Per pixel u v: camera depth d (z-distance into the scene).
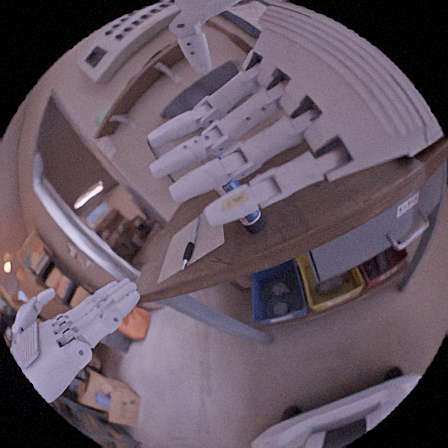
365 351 0.311
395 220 0.128
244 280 0.979
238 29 0.129
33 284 1.365
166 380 0.780
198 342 0.942
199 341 0.945
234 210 0.066
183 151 0.070
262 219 0.171
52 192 0.706
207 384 0.640
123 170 0.531
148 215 6.166
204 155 0.075
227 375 0.640
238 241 0.189
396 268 0.296
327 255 0.188
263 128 0.409
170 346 1.050
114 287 0.117
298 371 0.462
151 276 0.297
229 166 0.070
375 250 0.173
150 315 1.552
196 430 0.343
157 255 0.364
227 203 0.066
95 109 0.314
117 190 5.089
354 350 0.357
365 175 0.112
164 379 0.795
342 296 0.394
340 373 0.322
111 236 4.298
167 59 0.197
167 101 0.353
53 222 0.806
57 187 1.395
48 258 1.064
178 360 0.896
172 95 0.338
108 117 0.287
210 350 0.840
